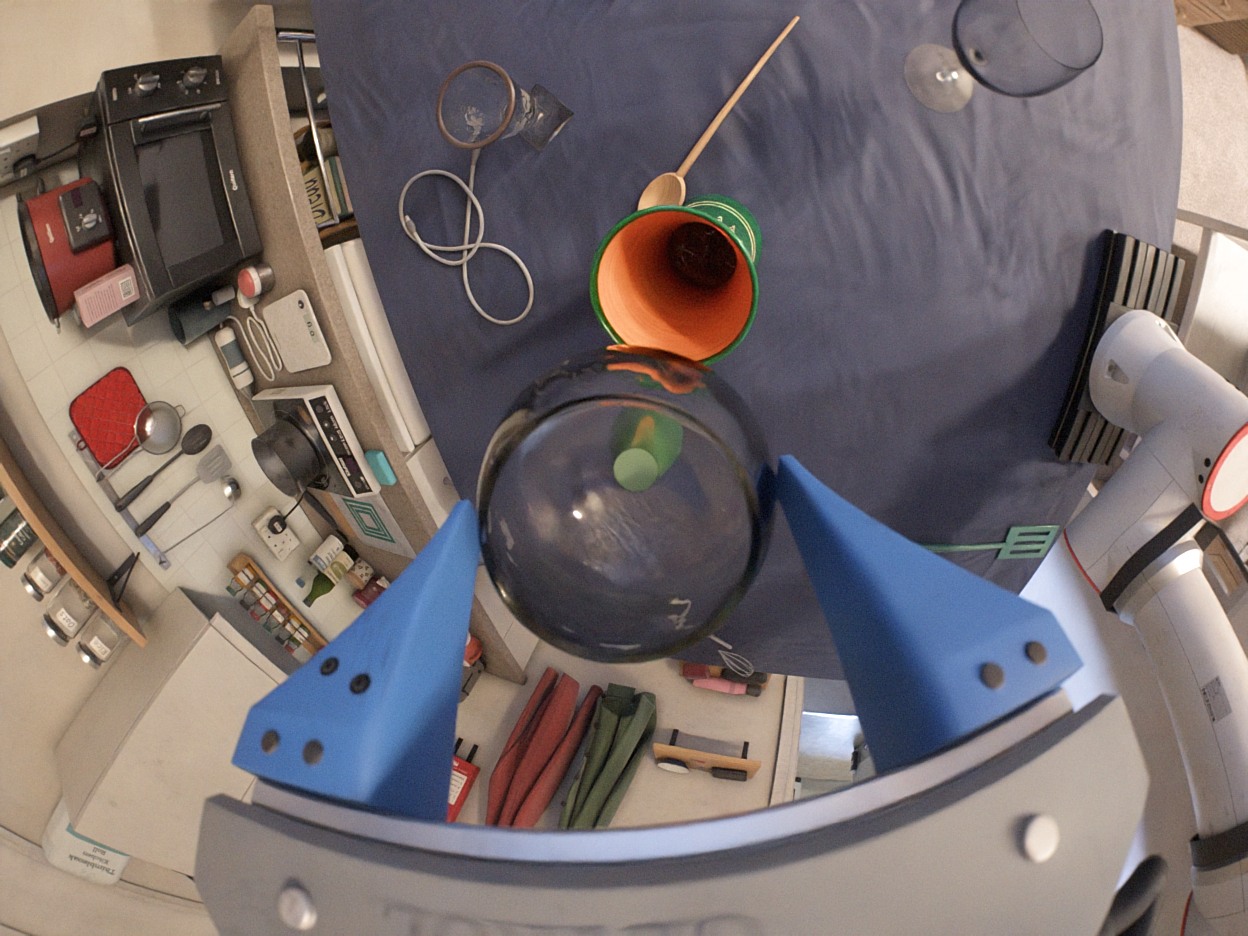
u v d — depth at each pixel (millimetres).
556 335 557
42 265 189
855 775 2874
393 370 802
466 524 102
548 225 459
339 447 791
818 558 83
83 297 276
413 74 351
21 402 281
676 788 1116
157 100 233
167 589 657
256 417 902
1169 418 164
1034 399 366
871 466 520
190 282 439
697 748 1218
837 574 74
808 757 3494
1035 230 258
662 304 321
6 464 221
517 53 320
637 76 317
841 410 489
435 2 278
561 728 1226
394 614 72
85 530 453
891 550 67
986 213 278
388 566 1199
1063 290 276
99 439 475
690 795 1090
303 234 533
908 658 50
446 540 91
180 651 530
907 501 530
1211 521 120
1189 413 138
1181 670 110
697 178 377
